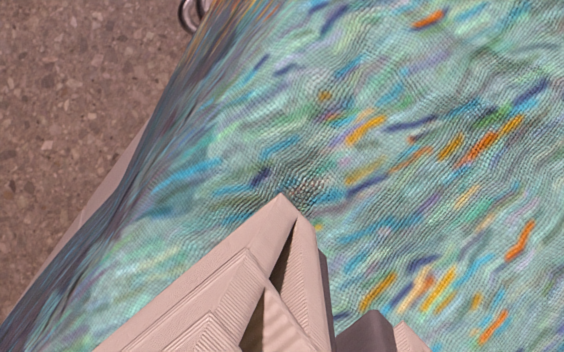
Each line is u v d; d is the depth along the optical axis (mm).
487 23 256
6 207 1097
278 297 59
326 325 63
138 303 253
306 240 70
